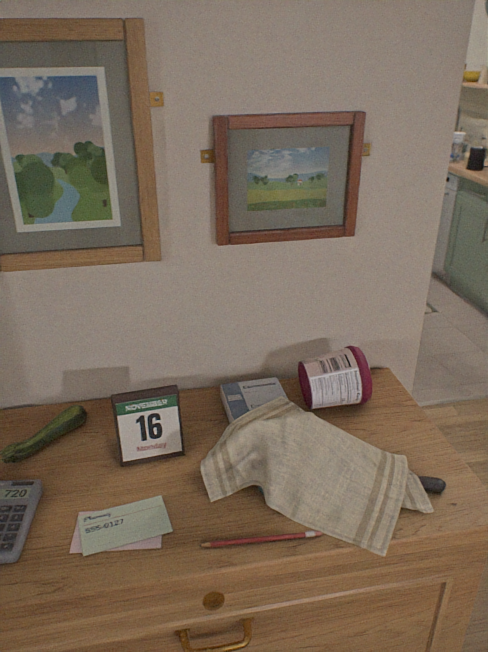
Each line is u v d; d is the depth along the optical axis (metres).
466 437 2.802
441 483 0.883
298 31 0.900
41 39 0.819
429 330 3.791
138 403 0.927
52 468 0.943
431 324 3.867
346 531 0.820
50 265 0.973
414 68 0.961
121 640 0.807
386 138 1.007
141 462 0.952
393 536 0.813
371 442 0.998
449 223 4.220
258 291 1.097
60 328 1.055
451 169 4.066
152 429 0.942
